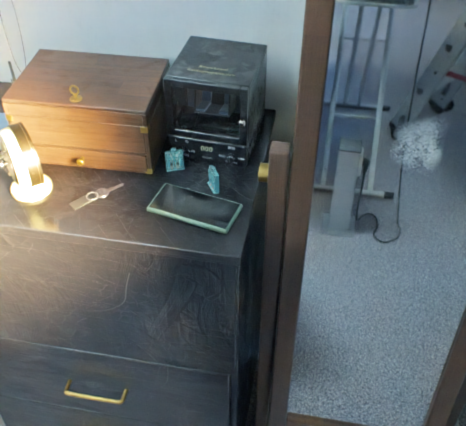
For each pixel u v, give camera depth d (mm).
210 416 1410
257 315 1648
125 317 1214
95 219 1087
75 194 1134
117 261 1104
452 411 1468
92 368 1366
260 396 1581
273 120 1298
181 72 1108
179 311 1168
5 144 1046
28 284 1201
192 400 1378
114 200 1121
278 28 1216
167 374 1325
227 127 1193
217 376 1294
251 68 1116
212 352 1239
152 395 1396
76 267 1138
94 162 1175
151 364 1310
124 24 1272
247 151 1163
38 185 1134
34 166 1053
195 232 1062
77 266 1135
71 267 1140
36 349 1356
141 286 1139
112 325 1241
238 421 1473
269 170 1085
